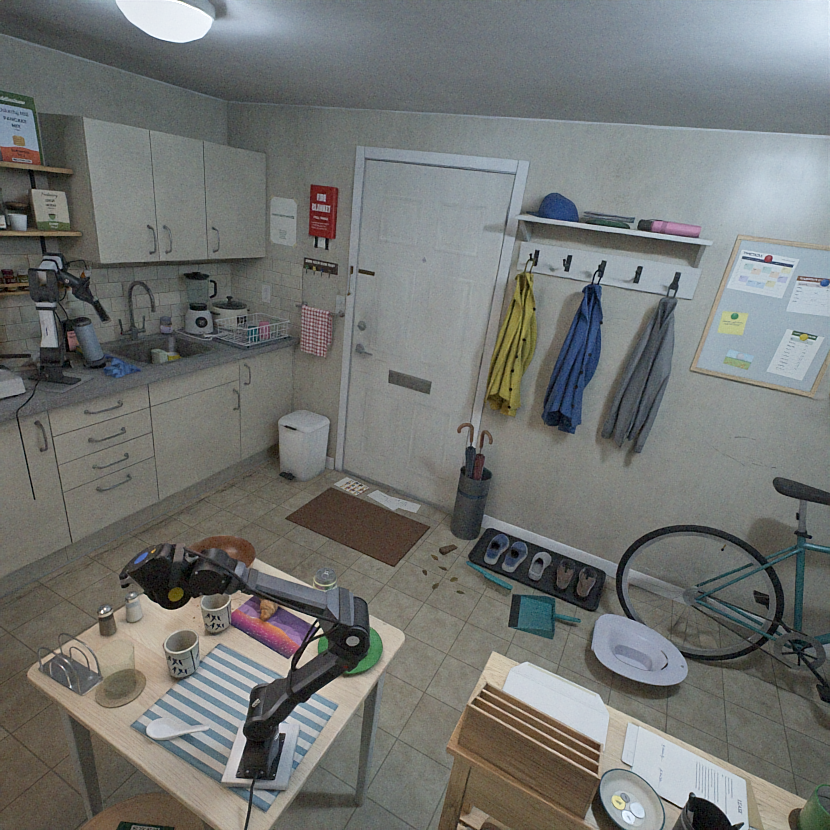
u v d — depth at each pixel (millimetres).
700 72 1425
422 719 1969
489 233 2646
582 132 2317
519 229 2572
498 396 2787
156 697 1149
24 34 2054
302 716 1149
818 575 2452
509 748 1007
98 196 2309
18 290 2379
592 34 1251
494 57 1538
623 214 2346
